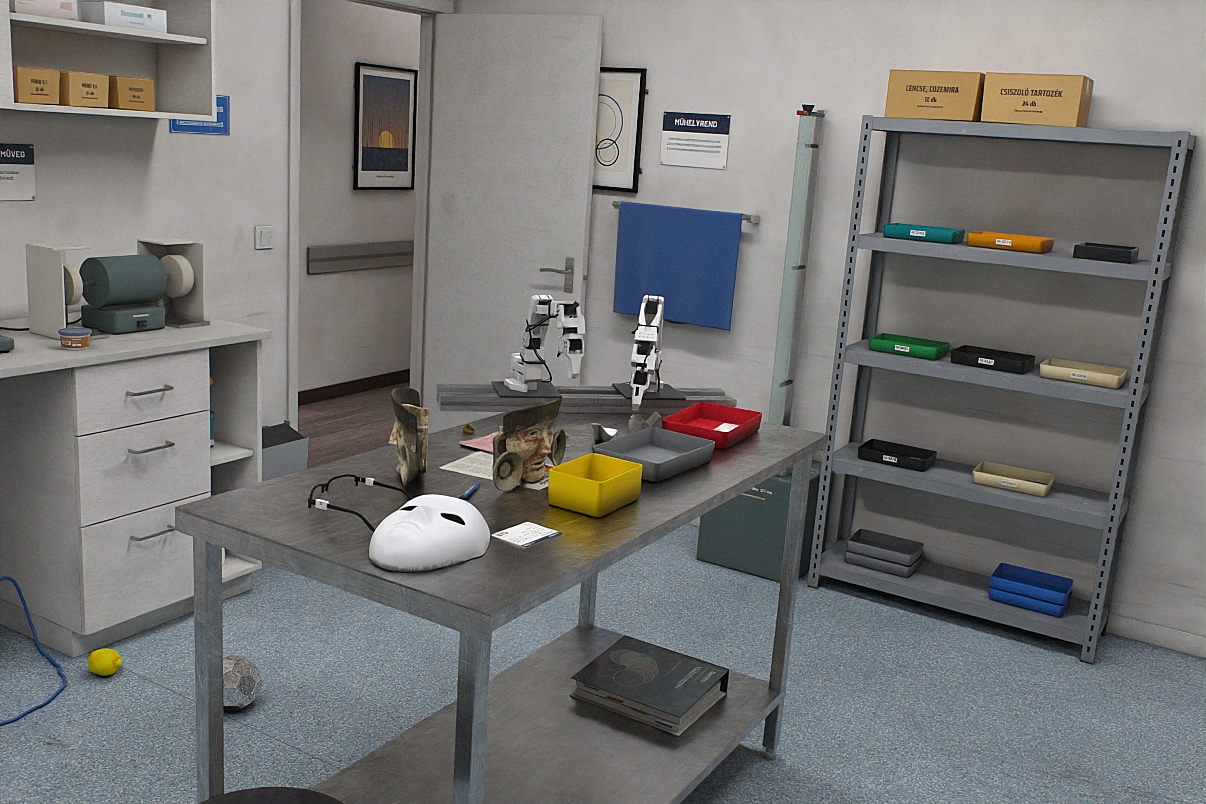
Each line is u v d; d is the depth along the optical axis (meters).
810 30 4.178
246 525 1.903
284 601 3.739
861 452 4.068
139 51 3.688
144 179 3.807
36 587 3.296
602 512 2.064
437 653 3.446
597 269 4.830
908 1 3.976
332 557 1.790
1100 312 3.807
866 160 3.814
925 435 4.191
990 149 3.910
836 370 3.989
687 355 4.666
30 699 3.020
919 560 4.143
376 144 6.439
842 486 4.397
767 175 4.356
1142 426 3.751
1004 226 3.926
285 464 4.167
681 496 2.223
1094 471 3.898
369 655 3.403
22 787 2.633
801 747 3.050
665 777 2.499
